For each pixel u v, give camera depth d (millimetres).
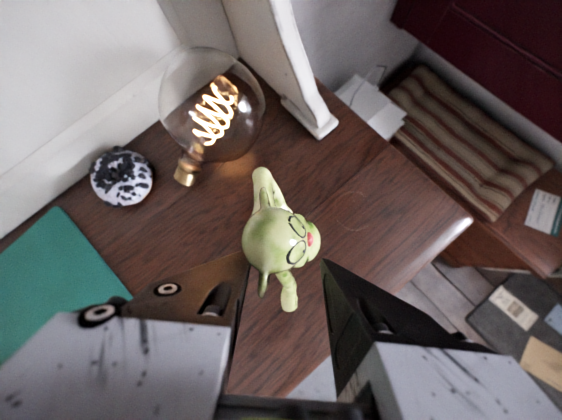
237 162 298
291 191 283
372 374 58
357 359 67
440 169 784
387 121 561
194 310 62
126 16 222
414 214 264
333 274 103
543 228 747
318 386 826
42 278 283
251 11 226
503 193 732
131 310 58
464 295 1134
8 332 272
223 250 274
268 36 232
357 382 65
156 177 304
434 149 804
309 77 250
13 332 271
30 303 277
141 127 313
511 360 61
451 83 887
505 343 1070
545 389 1020
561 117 463
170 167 306
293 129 302
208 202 290
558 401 1007
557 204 759
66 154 275
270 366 243
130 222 293
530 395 53
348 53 594
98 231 294
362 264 257
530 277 1120
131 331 51
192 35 267
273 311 254
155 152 313
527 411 50
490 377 56
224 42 300
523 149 774
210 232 281
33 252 291
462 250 1002
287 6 203
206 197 292
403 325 70
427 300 1143
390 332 65
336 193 277
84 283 276
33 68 207
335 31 492
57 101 236
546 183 777
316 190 281
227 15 275
